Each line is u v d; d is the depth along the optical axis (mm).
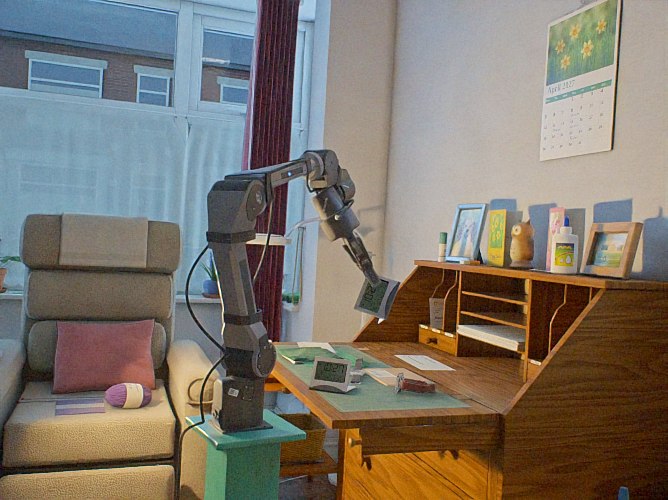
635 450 1416
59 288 2497
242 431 1120
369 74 3087
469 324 1978
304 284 3198
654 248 1570
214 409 1141
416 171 2825
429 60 2759
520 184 2098
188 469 2132
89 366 2352
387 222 3096
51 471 1996
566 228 1573
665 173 1550
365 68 3080
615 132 1711
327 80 3020
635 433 1414
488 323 2000
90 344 2380
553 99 1948
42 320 2527
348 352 1934
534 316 1641
